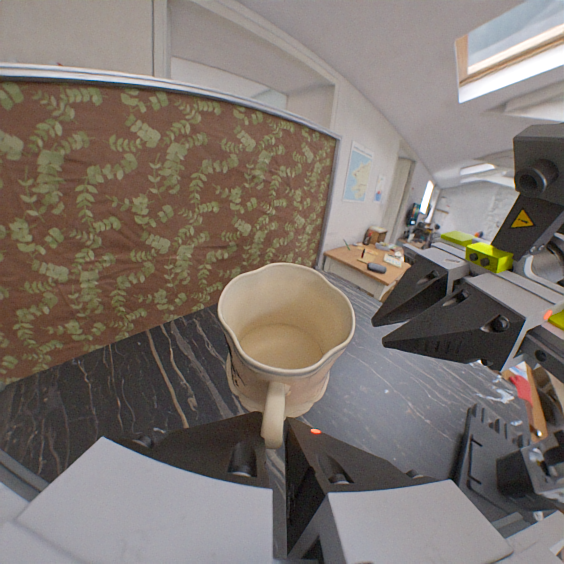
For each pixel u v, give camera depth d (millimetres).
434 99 914
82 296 358
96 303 391
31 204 212
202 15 345
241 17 379
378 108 1093
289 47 536
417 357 529
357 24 450
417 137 1547
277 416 63
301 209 739
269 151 519
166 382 402
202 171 431
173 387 395
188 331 554
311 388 102
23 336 273
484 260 83
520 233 67
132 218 374
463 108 960
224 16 353
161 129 314
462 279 105
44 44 170
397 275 1283
